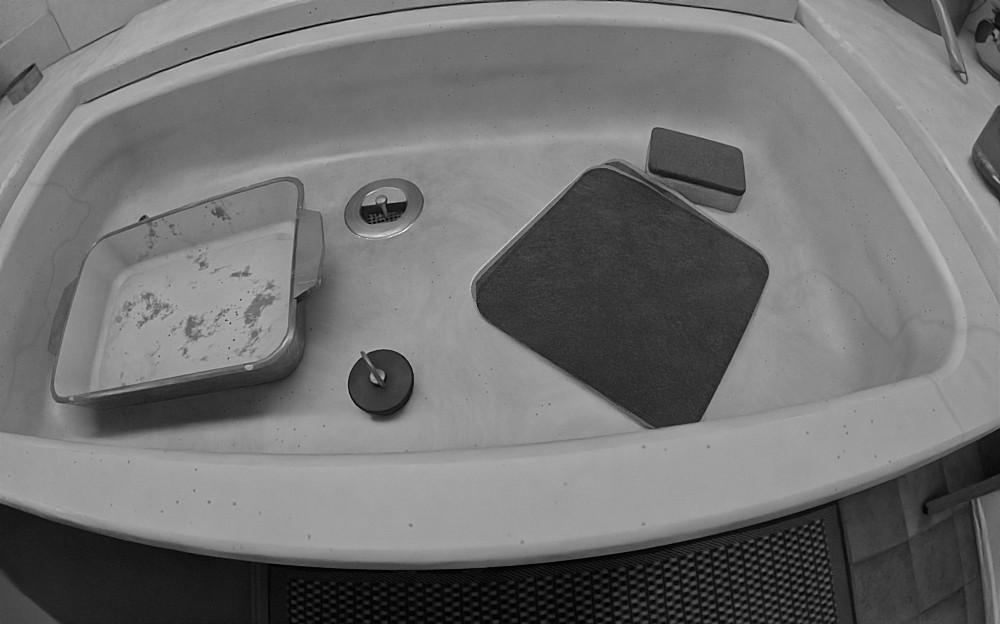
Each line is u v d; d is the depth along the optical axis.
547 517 0.173
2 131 0.361
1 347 0.261
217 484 0.178
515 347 0.351
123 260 0.388
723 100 0.442
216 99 0.389
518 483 0.180
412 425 0.323
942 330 0.225
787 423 0.187
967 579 0.750
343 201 0.433
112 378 0.335
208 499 0.174
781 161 0.416
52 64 0.452
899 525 0.878
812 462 0.176
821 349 0.340
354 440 0.317
